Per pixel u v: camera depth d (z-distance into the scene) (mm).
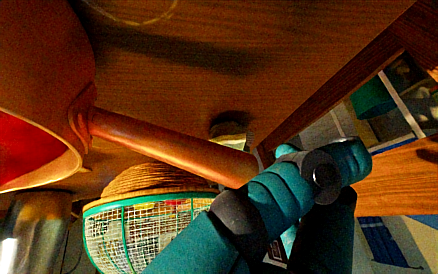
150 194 288
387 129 1383
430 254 1222
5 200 466
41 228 404
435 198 234
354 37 163
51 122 81
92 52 126
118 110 207
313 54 172
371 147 1185
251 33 143
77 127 96
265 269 54
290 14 135
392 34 231
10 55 70
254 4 125
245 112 247
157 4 117
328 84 333
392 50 240
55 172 141
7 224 392
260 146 537
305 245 63
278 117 273
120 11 118
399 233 2955
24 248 385
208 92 199
